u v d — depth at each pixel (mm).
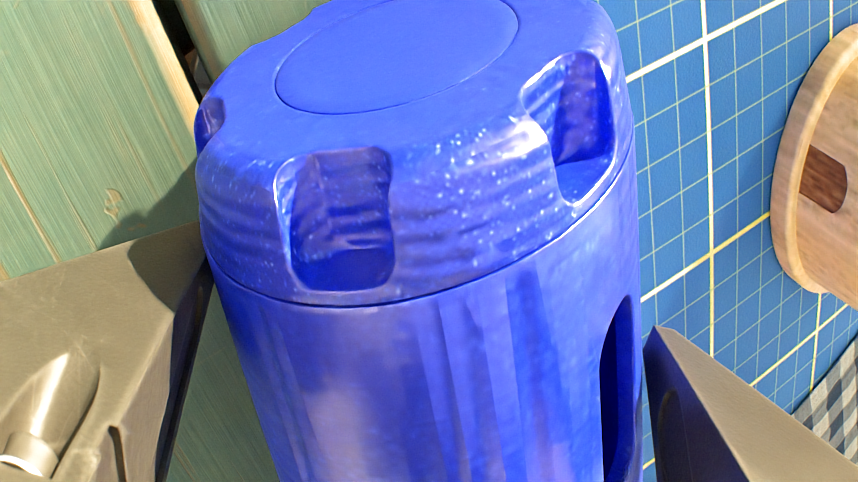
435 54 101
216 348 149
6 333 76
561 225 87
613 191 93
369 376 89
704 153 182
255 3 131
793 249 197
